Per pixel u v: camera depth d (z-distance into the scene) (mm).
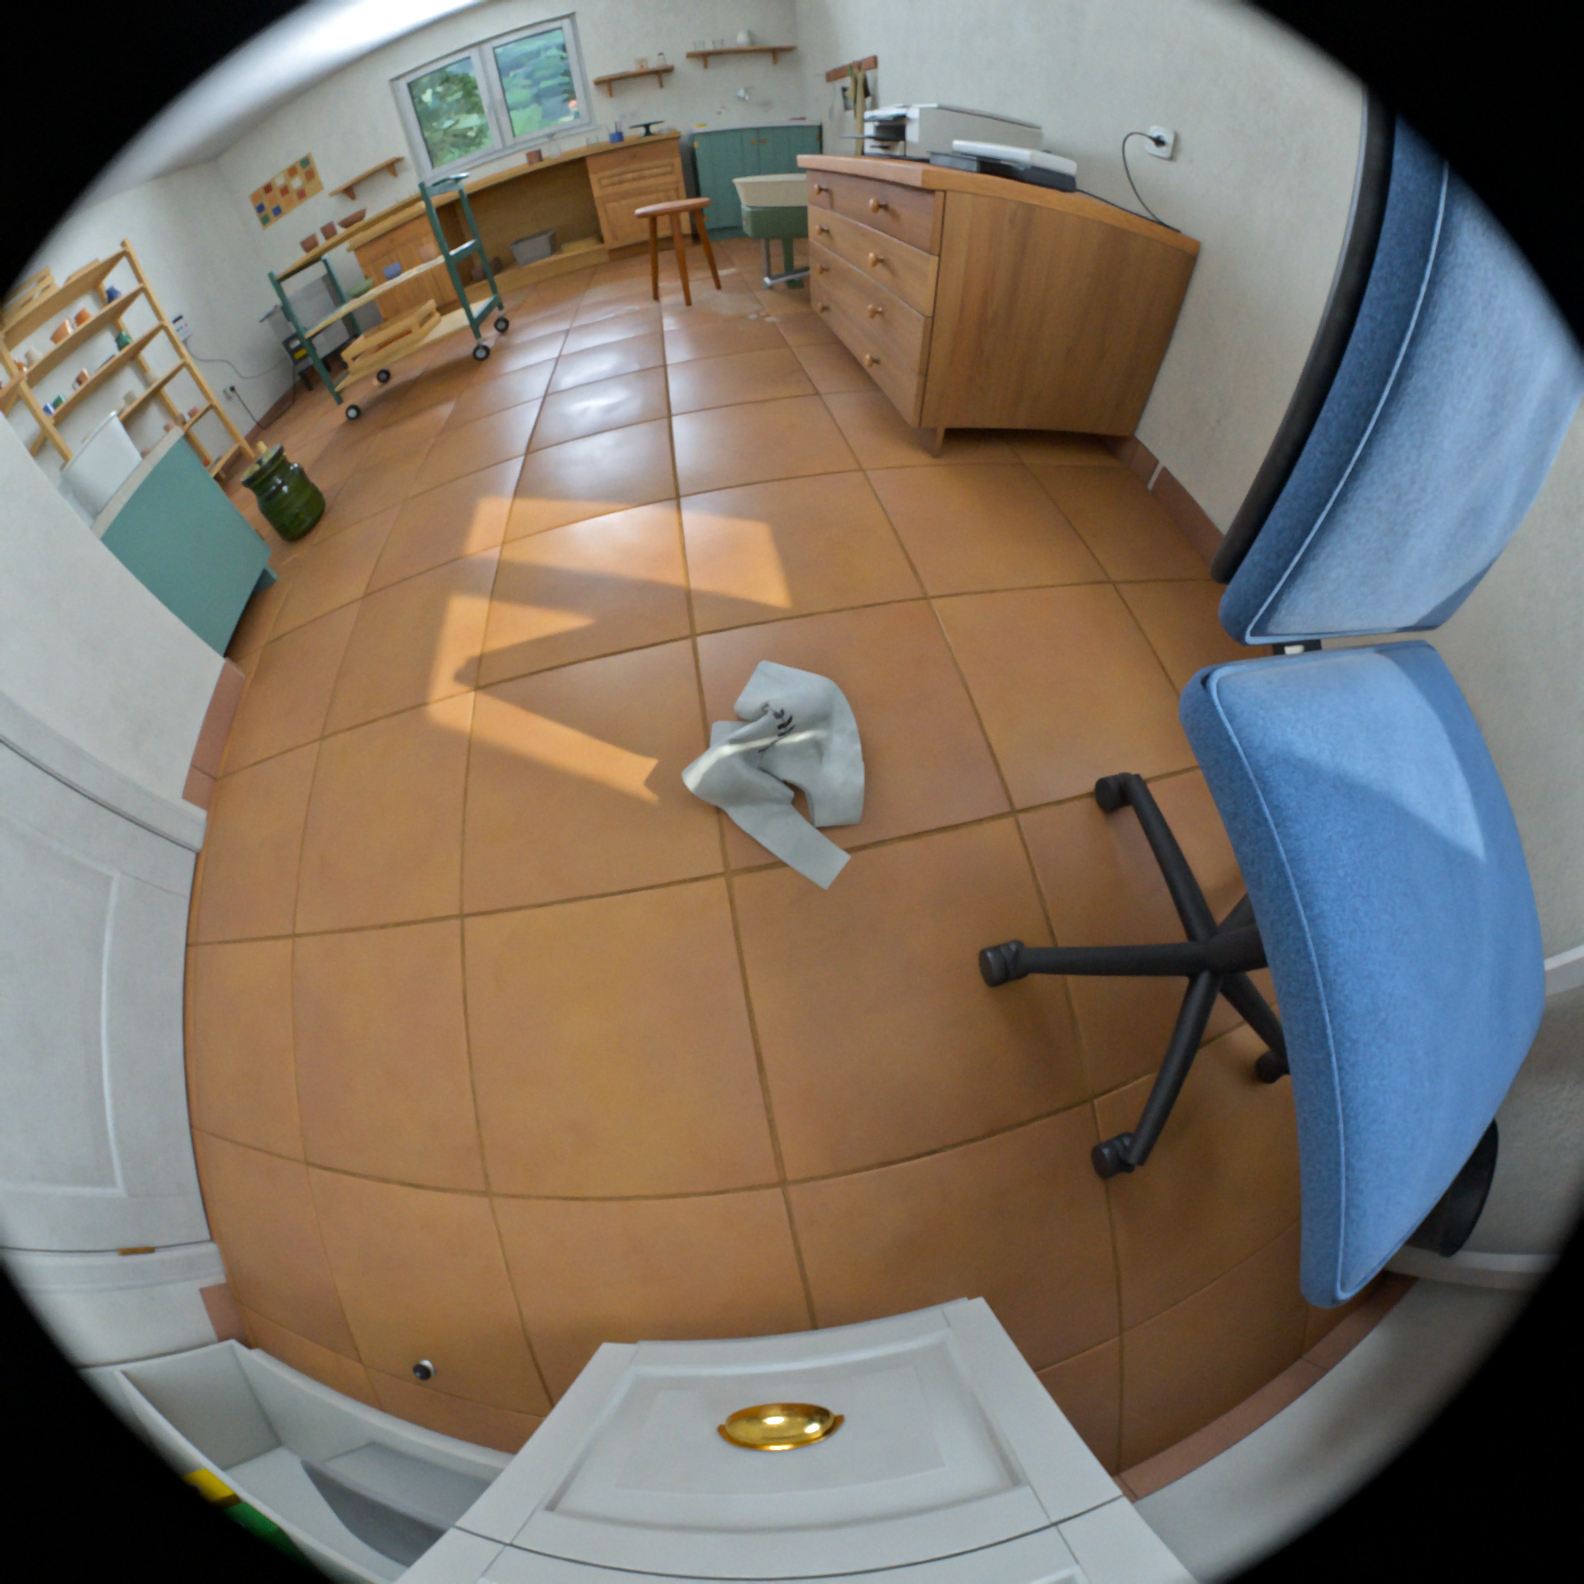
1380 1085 133
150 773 617
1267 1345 276
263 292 1528
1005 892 652
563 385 1343
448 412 1389
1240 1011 471
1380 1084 133
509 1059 593
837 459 1038
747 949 644
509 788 753
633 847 706
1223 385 645
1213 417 713
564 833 719
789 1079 577
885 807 710
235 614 932
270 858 727
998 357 801
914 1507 112
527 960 648
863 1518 109
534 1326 429
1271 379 524
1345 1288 87
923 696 777
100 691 473
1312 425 136
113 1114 309
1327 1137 142
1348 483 126
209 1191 438
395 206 817
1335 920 178
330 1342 349
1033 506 959
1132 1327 374
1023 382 854
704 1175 531
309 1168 502
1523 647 209
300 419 1871
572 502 1035
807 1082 574
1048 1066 557
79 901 385
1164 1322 364
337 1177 502
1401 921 163
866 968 626
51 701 339
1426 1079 120
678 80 1336
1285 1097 478
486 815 737
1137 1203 461
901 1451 172
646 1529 97
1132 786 617
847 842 693
